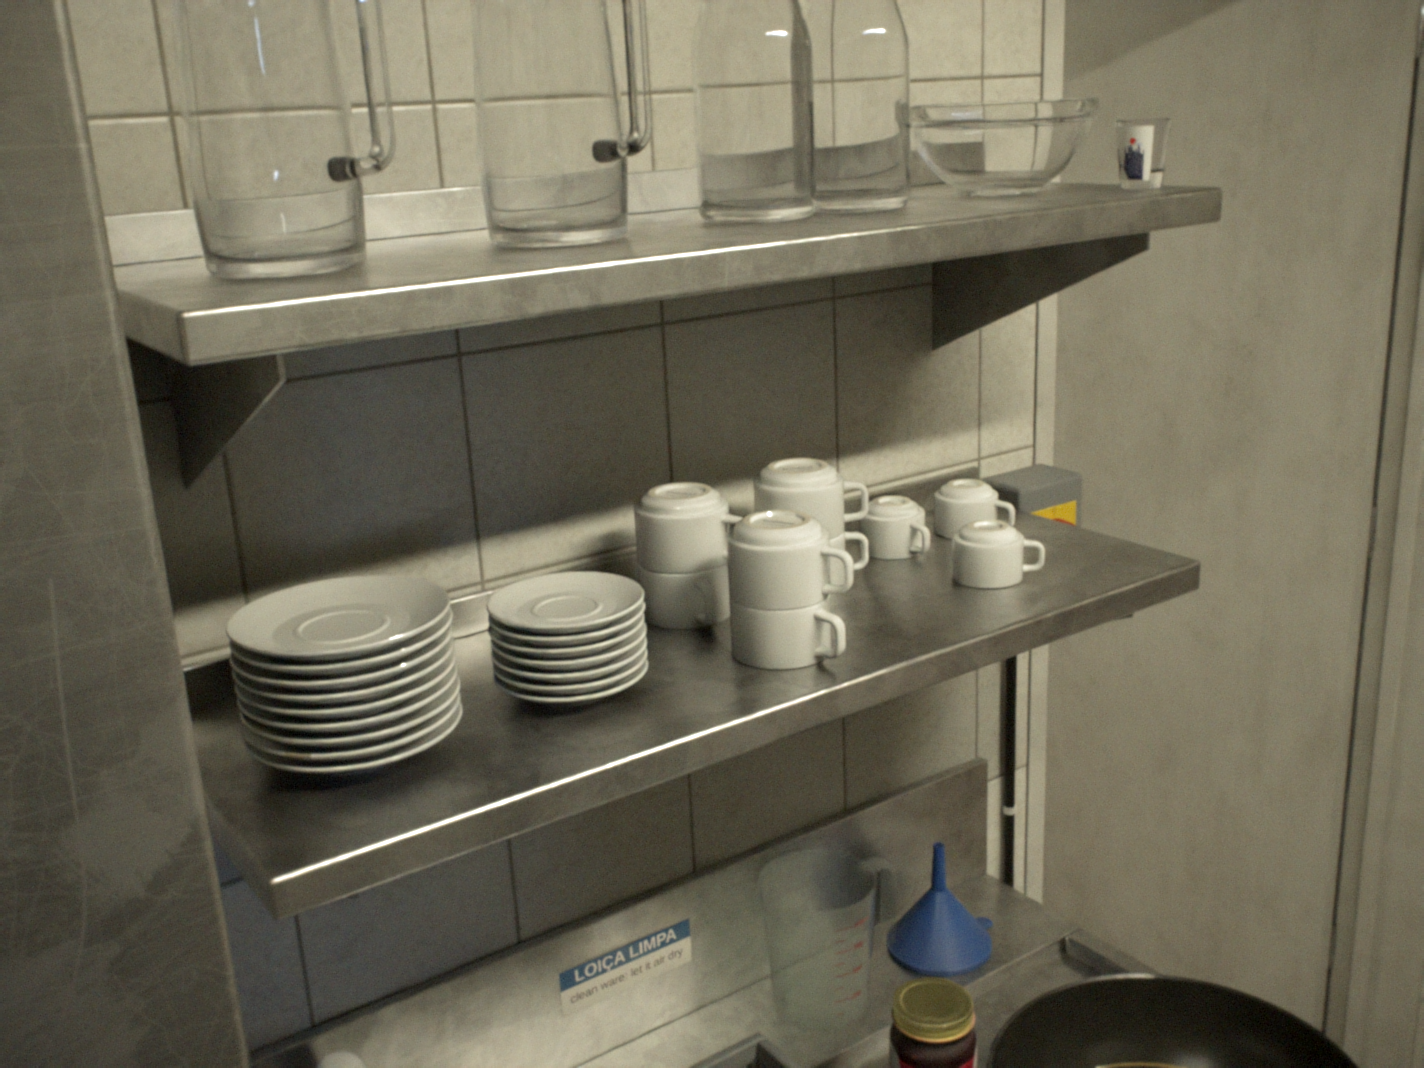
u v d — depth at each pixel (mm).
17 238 303
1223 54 2304
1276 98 2252
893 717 1551
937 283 1433
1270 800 2554
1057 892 3014
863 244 990
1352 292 2228
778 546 1080
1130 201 1142
